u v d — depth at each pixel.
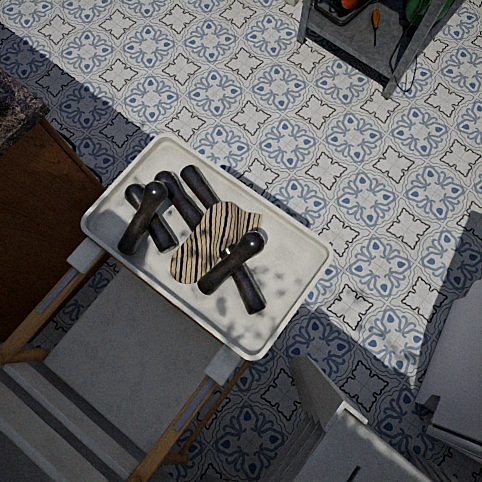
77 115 1.782
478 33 1.884
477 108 1.774
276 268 0.811
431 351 1.491
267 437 1.416
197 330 0.955
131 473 0.741
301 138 1.740
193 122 1.767
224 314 0.787
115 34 1.901
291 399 1.451
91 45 1.885
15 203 0.961
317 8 1.740
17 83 0.833
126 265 0.791
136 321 0.962
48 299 0.811
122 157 1.723
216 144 1.736
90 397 0.916
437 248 1.600
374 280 1.567
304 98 1.795
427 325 1.518
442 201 1.655
